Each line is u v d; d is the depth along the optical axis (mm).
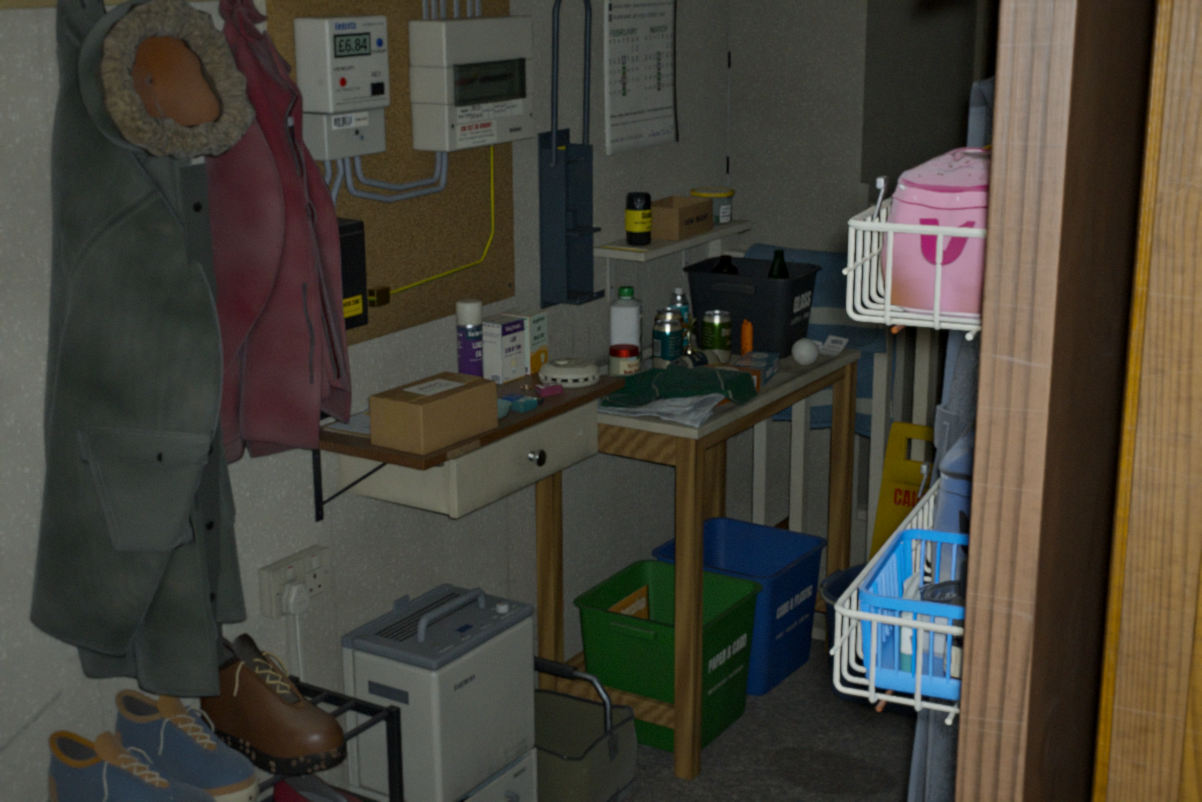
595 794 3203
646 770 3439
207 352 2219
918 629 1134
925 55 4959
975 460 845
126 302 2225
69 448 2278
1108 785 844
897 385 4784
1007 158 802
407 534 3127
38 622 2338
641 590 3721
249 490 2747
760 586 3616
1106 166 921
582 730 3424
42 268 2331
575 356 3541
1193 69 744
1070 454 912
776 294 3665
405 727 2884
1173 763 823
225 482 2359
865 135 4668
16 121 2261
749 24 4758
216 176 2470
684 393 3272
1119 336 1059
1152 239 771
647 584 3743
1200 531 789
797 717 3671
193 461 2237
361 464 2877
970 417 1560
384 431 2735
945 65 5106
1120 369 1083
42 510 2318
